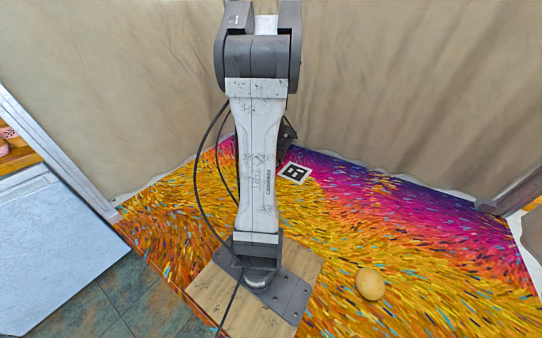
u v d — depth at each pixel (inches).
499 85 14.97
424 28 15.83
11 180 27.99
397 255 15.62
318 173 24.09
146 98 19.03
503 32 13.82
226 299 12.89
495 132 16.48
